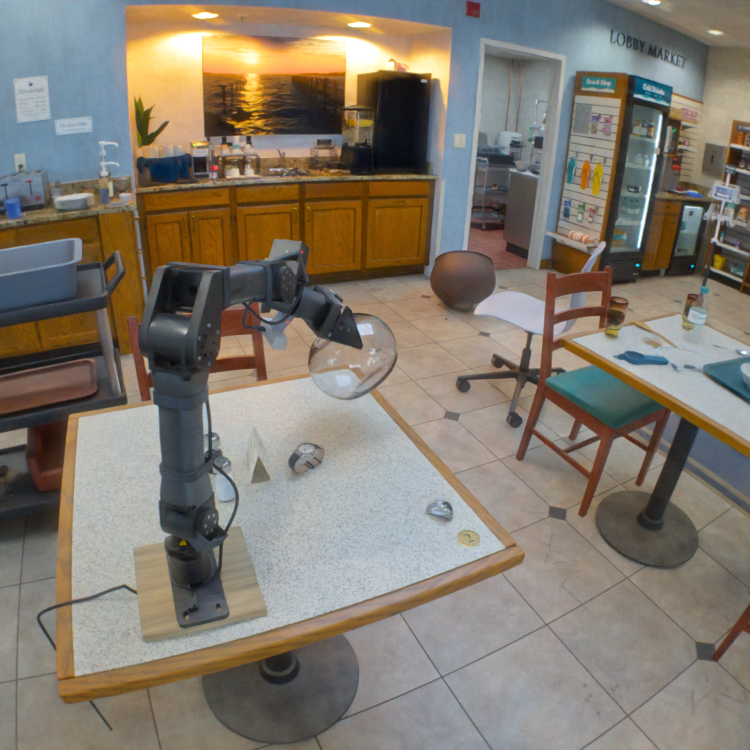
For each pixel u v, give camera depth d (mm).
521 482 2175
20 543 1664
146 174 3715
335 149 4207
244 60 3723
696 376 1479
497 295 2805
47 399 1628
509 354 3314
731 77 4807
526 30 3934
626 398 1876
